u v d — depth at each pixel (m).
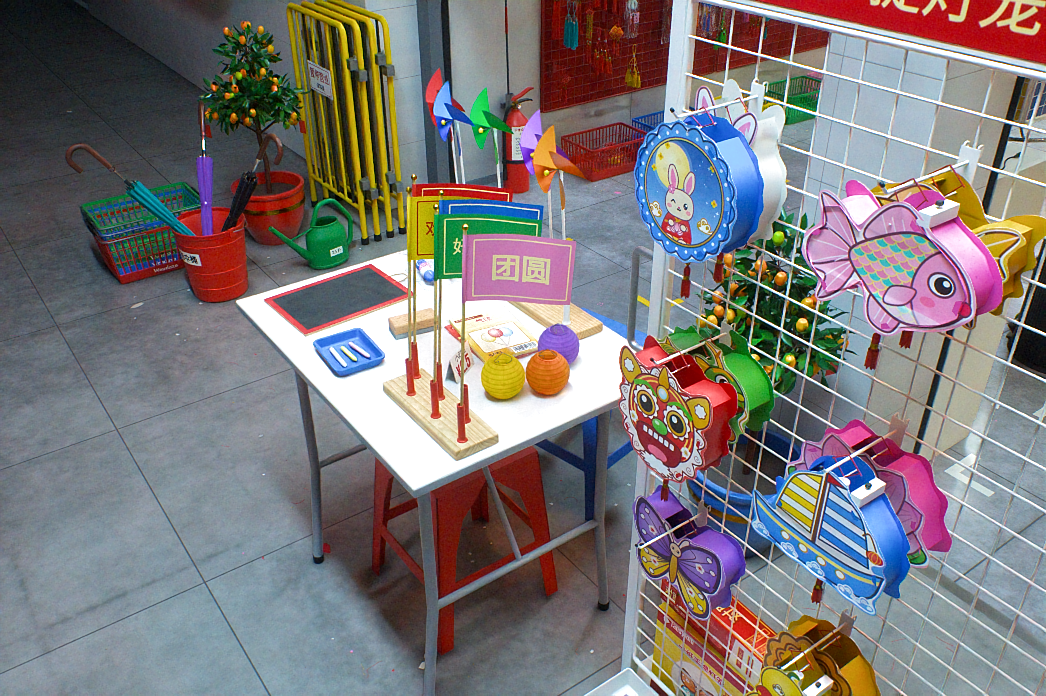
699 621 1.715
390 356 1.874
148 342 3.348
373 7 3.861
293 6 3.838
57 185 4.640
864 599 1.124
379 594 2.311
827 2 1.041
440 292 1.598
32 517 2.562
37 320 3.490
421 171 4.353
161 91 6.007
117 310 3.550
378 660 2.139
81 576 2.371
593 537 2.477
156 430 2.897
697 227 1.159
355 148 3.795
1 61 6.672
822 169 2.212
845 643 1.340
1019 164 0.926
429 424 1.641
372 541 2.471
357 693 2.063
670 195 1.181
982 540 2.456
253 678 2.099
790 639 1.360
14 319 3.497
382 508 2.225
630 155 4.675
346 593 2.315
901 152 2.026
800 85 5.623
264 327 1.977
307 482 2.679
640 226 4.167
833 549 1.140
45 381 3.137
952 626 2.211
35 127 5.411
